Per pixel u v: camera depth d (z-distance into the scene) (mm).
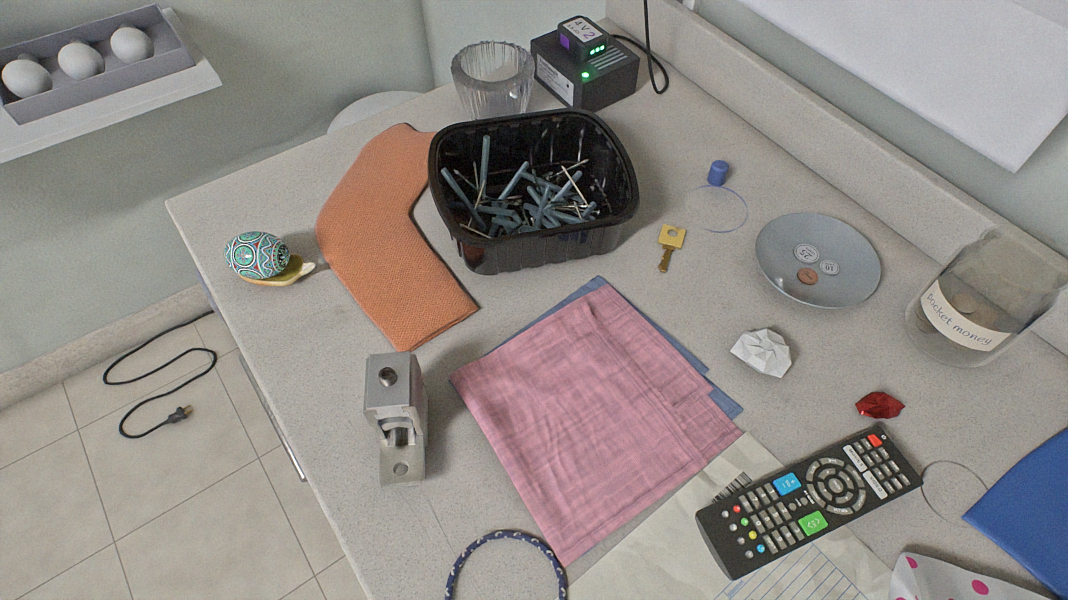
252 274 561
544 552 453
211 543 1315
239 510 1353
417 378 462
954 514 477
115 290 1452
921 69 393
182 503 1361
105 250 1370
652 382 527
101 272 1400
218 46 1221
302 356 546
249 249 552
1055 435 514
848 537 465
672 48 769
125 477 1392
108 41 1060
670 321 571
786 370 530
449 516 471
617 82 719
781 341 541
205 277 594
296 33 1293
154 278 1491
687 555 456
